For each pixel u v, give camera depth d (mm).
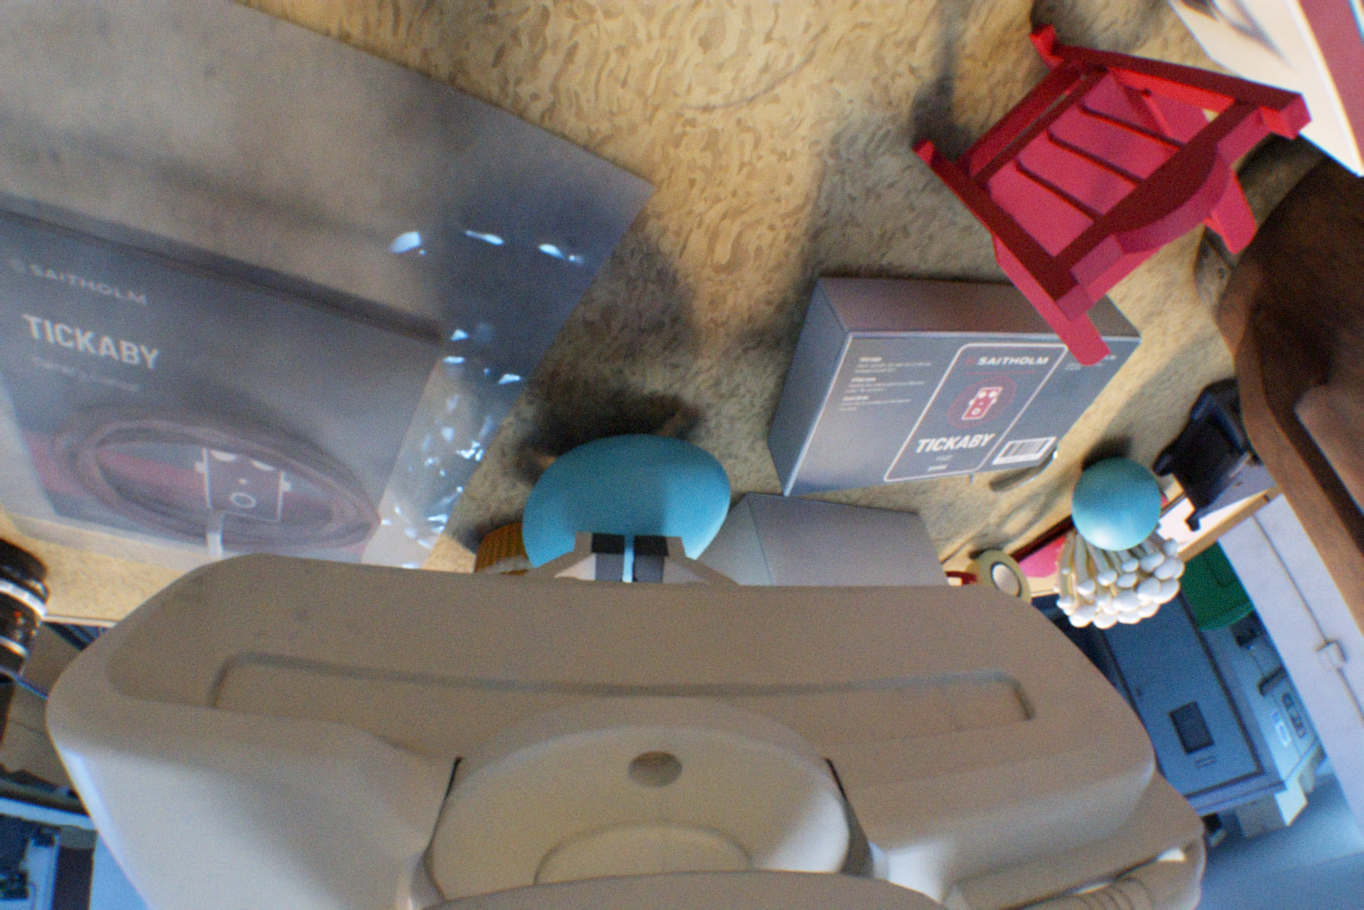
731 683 94
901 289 178
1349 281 121
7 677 169
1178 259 195
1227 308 181
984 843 68
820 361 181
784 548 261
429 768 65
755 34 112
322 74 95
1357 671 1221
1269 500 851
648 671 95
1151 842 74
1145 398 284
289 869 53
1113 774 75
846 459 214
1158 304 217
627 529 182
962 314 175
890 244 170
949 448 224
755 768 67
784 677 97
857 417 193
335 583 104
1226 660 3539
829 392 180
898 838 66
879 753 80
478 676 87
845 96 128
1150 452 349
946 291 182
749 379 209
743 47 114
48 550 188
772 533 263
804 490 226
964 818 68
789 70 120
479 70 106
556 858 65
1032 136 107
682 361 195
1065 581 389
